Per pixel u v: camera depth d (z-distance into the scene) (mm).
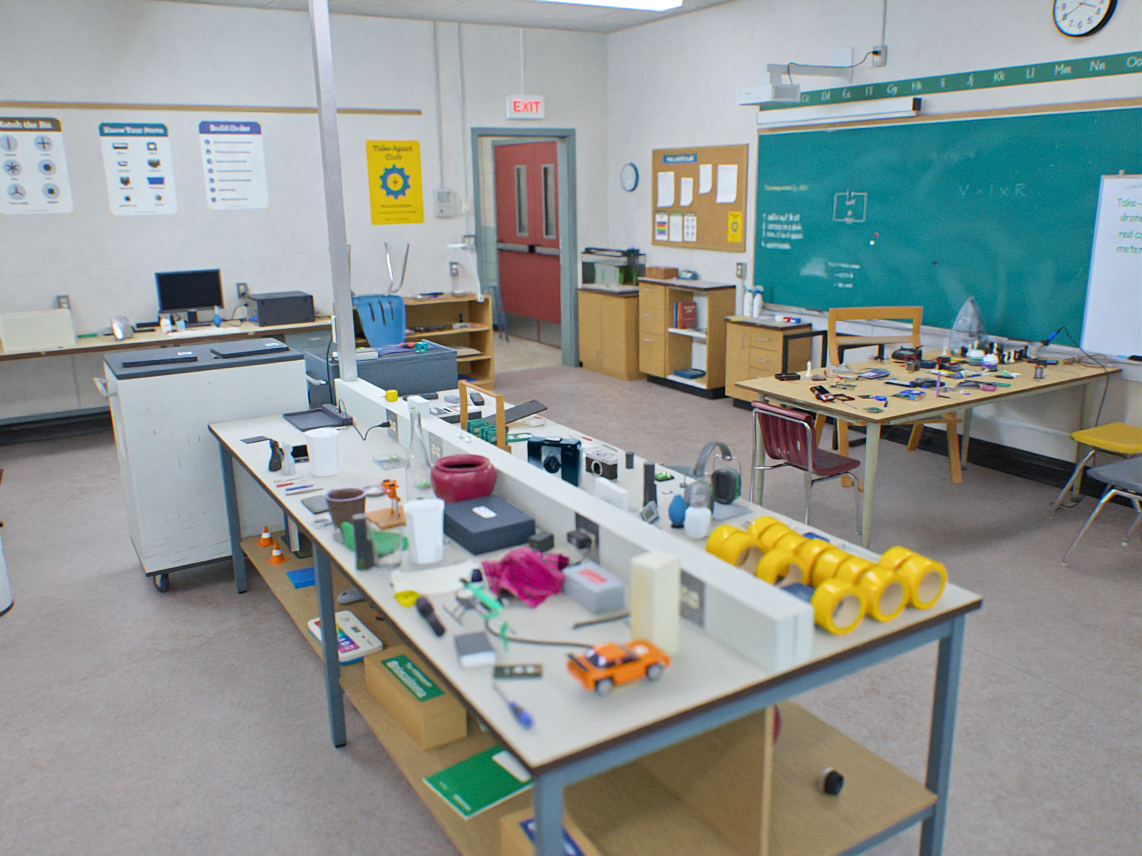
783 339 6267
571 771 1668
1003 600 3871
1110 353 4857
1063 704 3110
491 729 1714
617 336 8153
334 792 2732
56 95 6236
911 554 2144
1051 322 5123
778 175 6716
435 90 7554
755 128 6860
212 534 4061
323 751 2930
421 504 2474
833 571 2126
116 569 4360
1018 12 5031
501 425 3218
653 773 2388
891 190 5897
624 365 8127
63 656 3557
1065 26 4788
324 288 7440
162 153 6636
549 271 9750
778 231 6800
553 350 9732
